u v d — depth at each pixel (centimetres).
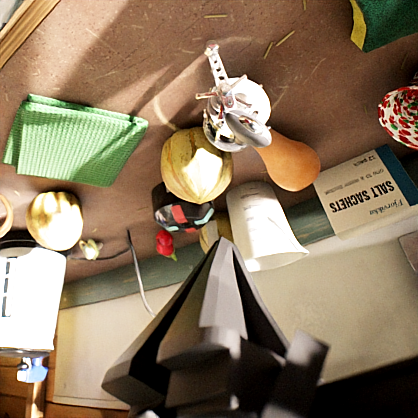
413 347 35.3
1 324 51.9
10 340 50.0
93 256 65.2
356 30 27.5
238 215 47.1
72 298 88.8
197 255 66.9
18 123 36.2
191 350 7.9
